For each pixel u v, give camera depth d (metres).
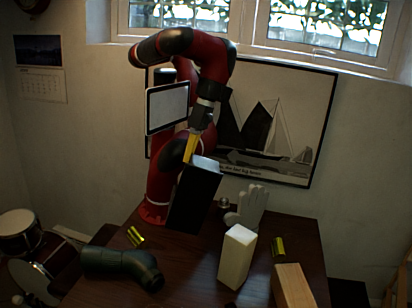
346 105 1.130
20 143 1.681
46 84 1.430
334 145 1.215
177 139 0.962
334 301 0.956
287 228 1.129
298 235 1.089
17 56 1.404
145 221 1.079
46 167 1.704
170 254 0.935
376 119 1.119
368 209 1.302
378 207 1.284
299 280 0.758
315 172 1.291
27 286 1.435
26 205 1.862
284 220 1.180
